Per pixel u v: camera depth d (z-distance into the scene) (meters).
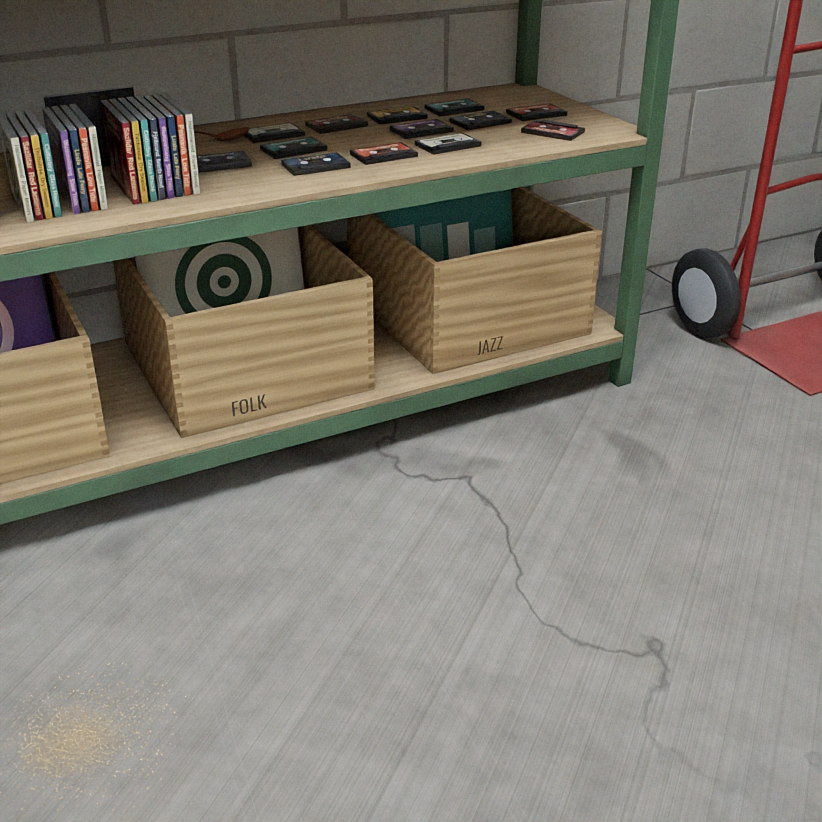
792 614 1.538
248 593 1.576
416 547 1.673
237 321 1.673
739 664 1.450
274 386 1.765
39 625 1.513
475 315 1.897
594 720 1.364
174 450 1.697
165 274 1.878
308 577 1.609
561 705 1.386
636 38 2.283
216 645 1.481
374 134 1.858
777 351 2.236
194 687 1.411
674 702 1.390
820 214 2.842
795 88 2.576
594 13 2.201
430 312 1.862
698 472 1.856
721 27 2.378
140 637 1.493
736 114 2.524
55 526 1.715
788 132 2.637
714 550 1.667
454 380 1.903
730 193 2.643
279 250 1.964
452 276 1.831
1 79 1.723
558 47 2.199
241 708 1.380
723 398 2.079
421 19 2.025
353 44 1.983
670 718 1.366
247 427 1.758
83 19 1.739
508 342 1.966
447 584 1.596
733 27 2.394
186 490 1.804
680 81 2.397
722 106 2.491
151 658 1.458
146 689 1.407
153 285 1.874
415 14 2.015
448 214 2.105
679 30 2.327
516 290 1.915
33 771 1.287
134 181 1.531
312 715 1.370
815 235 2.835
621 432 1.969
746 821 1.228
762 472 1.856
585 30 2.210
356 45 1.987
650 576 1.612
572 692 1.406
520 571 1.623
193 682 1.419
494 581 1.602
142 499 1.781
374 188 1.637
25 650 1.469
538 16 2.098
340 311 1.756
